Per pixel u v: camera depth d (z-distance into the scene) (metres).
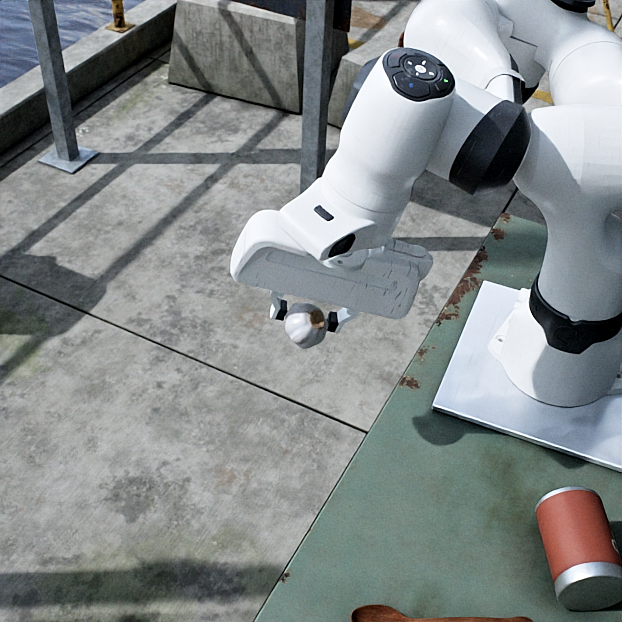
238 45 3.512
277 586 0.928
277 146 3.412
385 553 0.962
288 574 0.938
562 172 0.897
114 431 2.347
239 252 0.880
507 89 0.920
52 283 2.773
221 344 2.605
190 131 3.466
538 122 0.903
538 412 1.107
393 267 0.893
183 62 3.646
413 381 1.152
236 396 2.456
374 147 0.770
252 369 2.536
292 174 3.275
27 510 2.156
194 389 2.469
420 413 1.112
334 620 0.902
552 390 1.107
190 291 2.772
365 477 1.036
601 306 1.015
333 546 0.965
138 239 2.954
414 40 1.028
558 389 1.104
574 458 1.069
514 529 0.991
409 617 0.907
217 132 3.469
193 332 2.638
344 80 3.390
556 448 1.072
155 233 2.981
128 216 3.045
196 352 2.577
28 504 2.169
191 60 3.627
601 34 1.073
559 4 1.101
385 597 0.923
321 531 0.979
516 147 0.833
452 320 1.242
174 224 3.022
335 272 0.897
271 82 3.547
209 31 3.526
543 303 1.053
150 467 2.266
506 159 0.833
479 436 1.088
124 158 3.307
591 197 0.911
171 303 2.728
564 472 1.053
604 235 0.957
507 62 0.975
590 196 0.910
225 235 2.989
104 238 2.950
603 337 1.048
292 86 3.522
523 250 1.365
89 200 3.104
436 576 0.943
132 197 3.127
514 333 1.128
